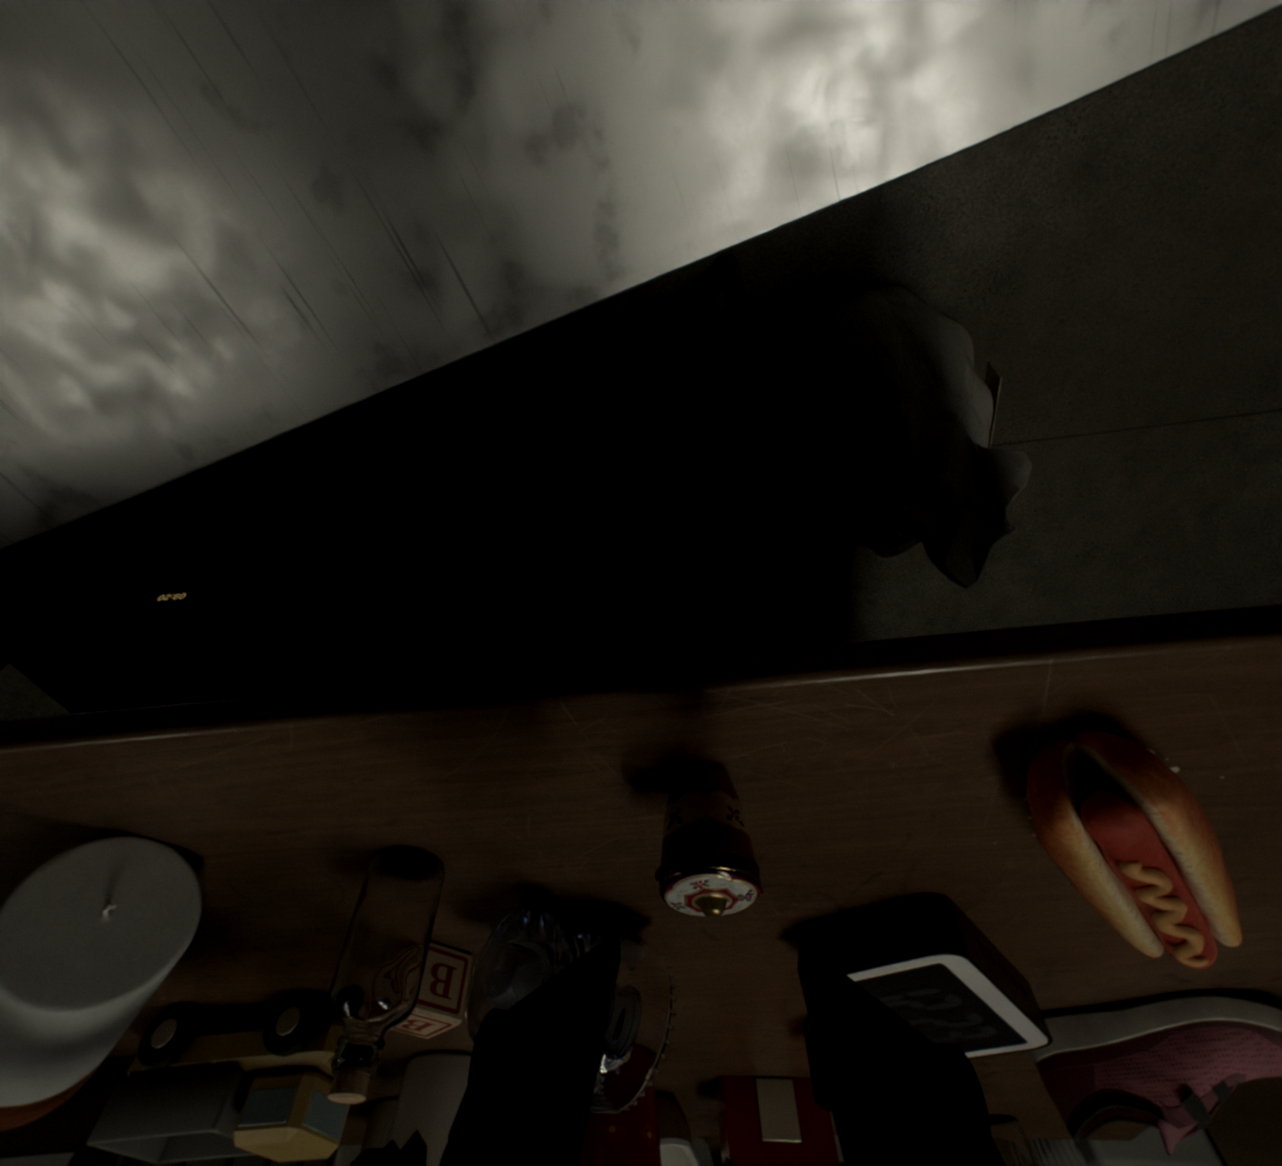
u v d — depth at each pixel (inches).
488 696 11.01
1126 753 10.03
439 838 13.58
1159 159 31.66
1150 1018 18.09
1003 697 10.58
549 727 11.19
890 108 11.47
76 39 11.10
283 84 11.36
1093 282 35.07
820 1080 19.04
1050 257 34.30
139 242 12.97
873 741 11.34
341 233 12.80
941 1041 17.38
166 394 14.97
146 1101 18.37
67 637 39.95
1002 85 11.27
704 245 12.87
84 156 12.10
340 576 33.41
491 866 14.31
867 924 14.98
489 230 12.74
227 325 13.96
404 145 11.88
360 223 12.69
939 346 30.65
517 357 37.98
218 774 12.22
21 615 37.68
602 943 8.56
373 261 13.12
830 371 32.25
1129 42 10.96
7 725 12.17
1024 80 11.24
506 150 11.90
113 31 11.02
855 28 10.81
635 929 16.25
